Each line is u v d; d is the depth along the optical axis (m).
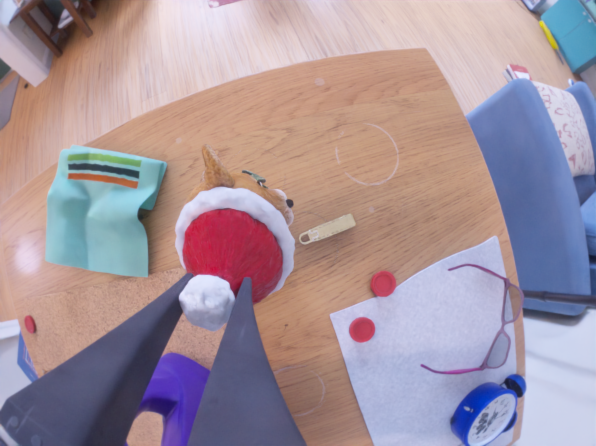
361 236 0.319
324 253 0.314
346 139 0.330
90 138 1.011
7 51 0.571
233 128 0.320
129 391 0.066
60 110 1.007
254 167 0.317
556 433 0.251
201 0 1.137
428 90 0.351
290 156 0.322
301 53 1.134
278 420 0.059
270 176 0.318
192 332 0.288
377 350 0.303
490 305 0.321
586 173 0.687
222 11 1.134
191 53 1.093
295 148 0.324
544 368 0.489
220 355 0.082
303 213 0.316
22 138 0.966
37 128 0.983
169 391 0.211
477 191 0.340
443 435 0.295
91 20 1.078
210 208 0.152
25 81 0.995
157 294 0.289
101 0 1.101
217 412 0.059
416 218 0.327
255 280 0.147
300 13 1.165
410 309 0.311
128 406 0.063
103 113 1.028
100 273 0.287
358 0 1.211
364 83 0.342
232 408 0.061
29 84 0.997
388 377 0.300
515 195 0.752
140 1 1.114
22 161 0.955
